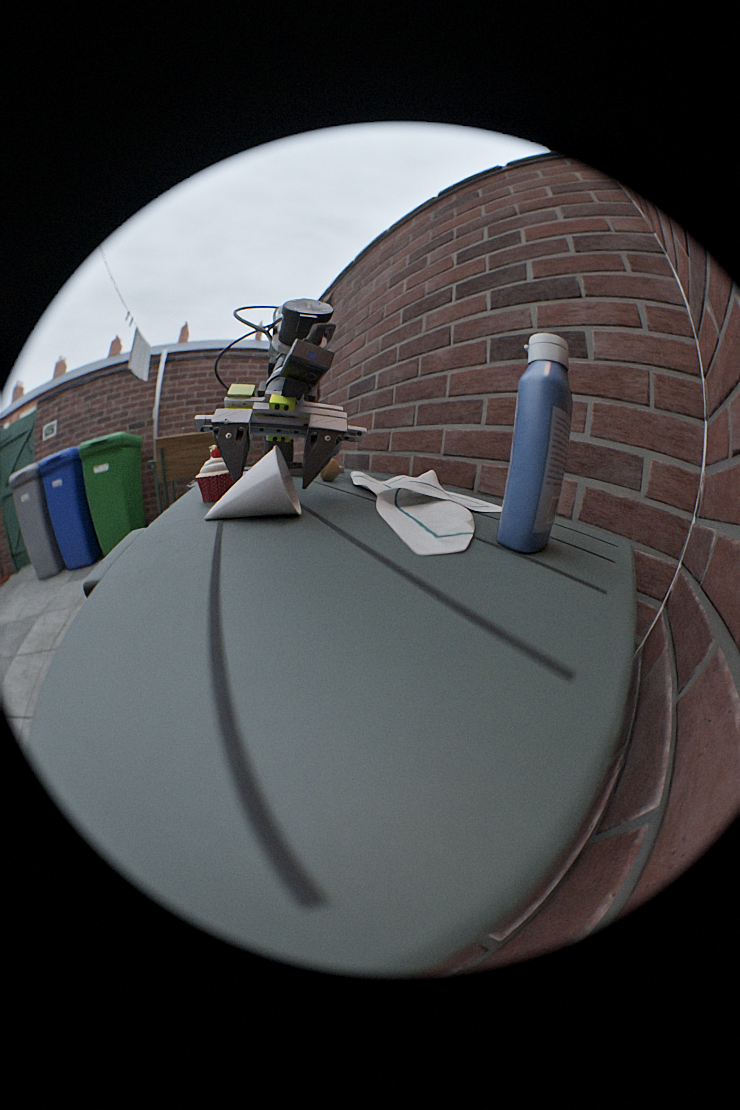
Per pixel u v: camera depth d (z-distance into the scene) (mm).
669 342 109
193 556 115
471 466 506
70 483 560
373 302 626
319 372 182
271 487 175
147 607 65
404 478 400
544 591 114
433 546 160
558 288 209
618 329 173
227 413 181
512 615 93
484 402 440
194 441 723
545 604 102
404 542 166
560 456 139
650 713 115
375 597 100
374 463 800
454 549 156
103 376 630
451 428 526
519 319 306
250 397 198
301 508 241
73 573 708
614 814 53
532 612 96
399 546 158
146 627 56
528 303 274
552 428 126
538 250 177
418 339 522
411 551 152
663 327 102
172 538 137
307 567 120
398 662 68
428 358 516
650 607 250
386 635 79
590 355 239
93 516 817
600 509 310
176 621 65
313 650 68
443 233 294
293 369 173
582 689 54
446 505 248
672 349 112
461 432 503
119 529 1041
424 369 537
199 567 105
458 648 75
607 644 72
